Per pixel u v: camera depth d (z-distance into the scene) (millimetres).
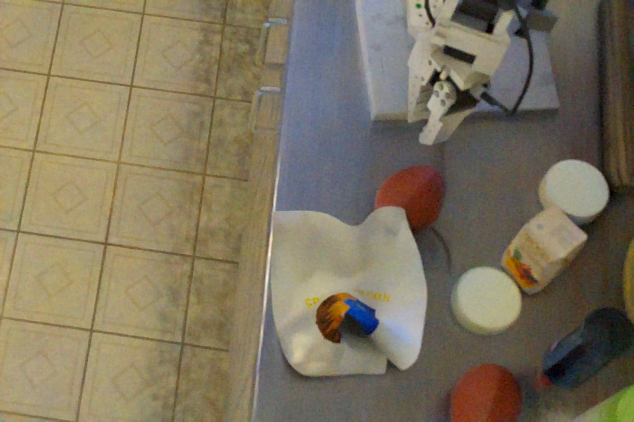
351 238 1113
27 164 2108
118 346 1972
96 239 2050
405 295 1112
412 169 1135
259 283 1389
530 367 1107
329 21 1260
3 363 1960
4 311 1997
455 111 1047
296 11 1265
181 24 2227
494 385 1041
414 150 1198
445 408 1091
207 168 2106
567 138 1204
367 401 1093
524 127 1209
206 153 2118
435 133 1069
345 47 1247
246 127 2139
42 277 2021
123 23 2228
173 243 2047
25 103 2158
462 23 995
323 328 1066
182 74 2183
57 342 1975
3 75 2182
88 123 2142
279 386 1099
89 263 2032
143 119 2145
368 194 1178
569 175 1161
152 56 2199
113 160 2112
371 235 1124
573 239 1051
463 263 1149
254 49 2205
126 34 2218
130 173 2101
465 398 1046
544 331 1121
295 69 1236
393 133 1206
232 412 1578
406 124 1210
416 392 1097
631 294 1087
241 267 1841
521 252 1087
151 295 2009
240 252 2041
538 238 1055
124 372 1954
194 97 2164
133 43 2210
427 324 1124
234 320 1839
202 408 1930
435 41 1003
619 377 1103
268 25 1372
